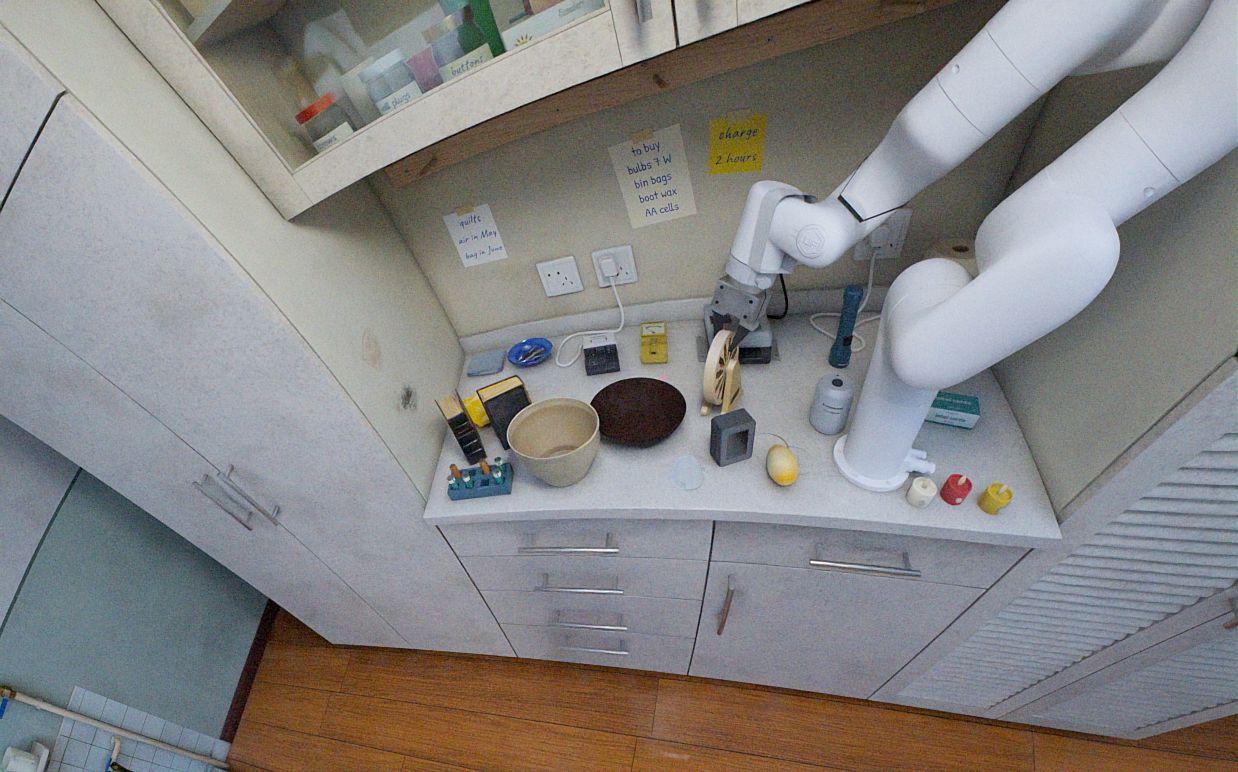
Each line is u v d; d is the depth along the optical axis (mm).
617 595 951
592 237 590
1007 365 254
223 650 2178
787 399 511
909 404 286
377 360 725
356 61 386
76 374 720
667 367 664
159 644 1907
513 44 240
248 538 1268
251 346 603
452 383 952
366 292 672
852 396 388
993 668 481
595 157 441
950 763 677
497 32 279
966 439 314
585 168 467
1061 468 212
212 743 2201
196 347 622
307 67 405
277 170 420
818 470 468
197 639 2055
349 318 651
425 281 816
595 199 514
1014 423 265
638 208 495
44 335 619
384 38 343
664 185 435
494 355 922
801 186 323
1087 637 293
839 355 435
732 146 326
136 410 810
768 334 491
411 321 792
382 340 728
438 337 882
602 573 896
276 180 436
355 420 717
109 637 1724
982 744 625
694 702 1199
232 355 629
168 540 1855
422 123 323
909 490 365
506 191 563
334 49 371
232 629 2201
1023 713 502
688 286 592
